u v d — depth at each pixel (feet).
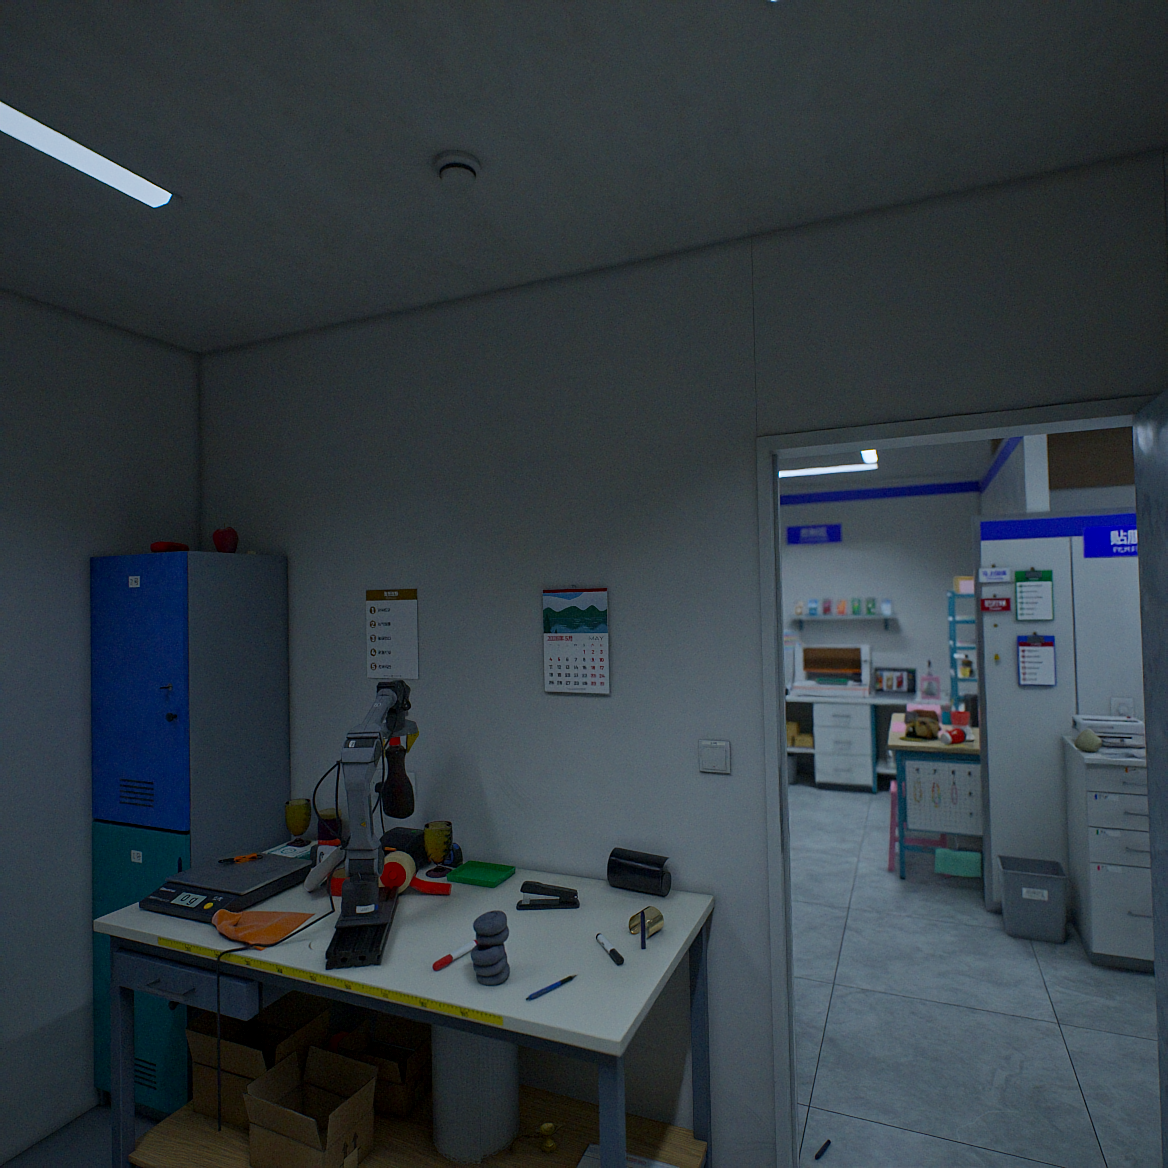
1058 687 11.916
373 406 8.319
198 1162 6.400
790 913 6.620
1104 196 5.608
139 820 7.716
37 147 5.016
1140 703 11.484
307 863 7.252
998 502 16.262
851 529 21.734
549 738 7.399
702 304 6.833
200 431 9.399
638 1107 6.982
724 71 4.554
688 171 5.617
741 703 6.646
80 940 7.894
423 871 7.464
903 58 4.478
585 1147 6.471
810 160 5.510
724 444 6.736
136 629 7.771
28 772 7.482
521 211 6.139
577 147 5.286
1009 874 11.355
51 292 7.490
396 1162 6.347
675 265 6.941
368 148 5.242
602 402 7.217
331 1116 6.023
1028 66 4.571
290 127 4.992
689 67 4.513
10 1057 7.258
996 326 5.883
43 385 7.723
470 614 7.781
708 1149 6.505
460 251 6.815
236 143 5.151
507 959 5.593
